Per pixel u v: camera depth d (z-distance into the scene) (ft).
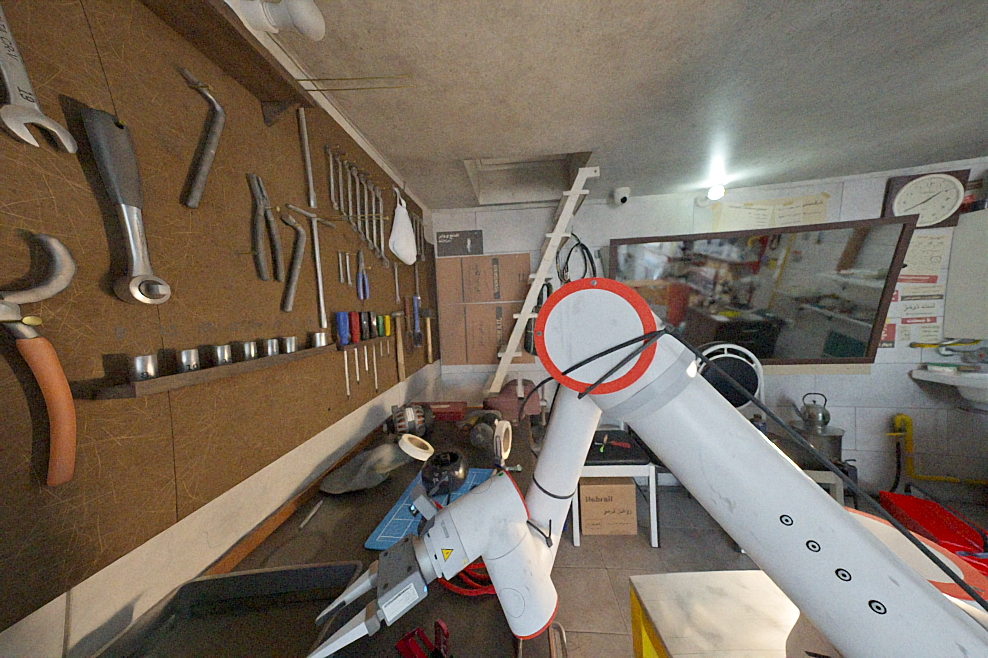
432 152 4.482
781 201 6.614
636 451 5.561
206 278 1.796
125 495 1.470
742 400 6.416
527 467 2.926
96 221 1.412
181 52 1.808
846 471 6.213
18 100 1.263
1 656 1.333
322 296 2.701
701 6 2.600
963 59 3.702
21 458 1.234
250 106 2.175
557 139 4.286
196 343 1.730
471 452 3.273
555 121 3.878
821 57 3.300
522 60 2.938
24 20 1.345
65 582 1.344
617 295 0.922
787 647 1.461
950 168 6.482
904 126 4.881
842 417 6.886
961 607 0.903
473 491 1.511
